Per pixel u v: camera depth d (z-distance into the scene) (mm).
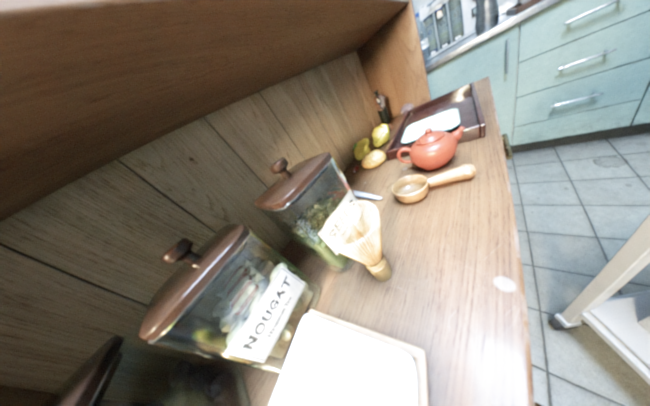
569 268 551
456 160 272
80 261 177
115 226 198
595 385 369
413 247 199
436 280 158
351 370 124
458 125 340
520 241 700
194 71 160
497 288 128
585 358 406
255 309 148
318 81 453
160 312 110
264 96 341
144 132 191
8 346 141
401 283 175
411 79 561
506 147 353
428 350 124
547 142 931
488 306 123
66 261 170
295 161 399
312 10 197
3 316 140
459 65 887
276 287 167
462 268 153
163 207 231
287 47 242
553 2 577
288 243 384
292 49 259
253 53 200
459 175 222
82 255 178
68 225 171
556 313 497
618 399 337
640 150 654
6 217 141
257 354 146
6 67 66
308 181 171
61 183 161
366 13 317
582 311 368
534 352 469
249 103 319
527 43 699
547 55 689
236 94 272
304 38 251
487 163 229
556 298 520
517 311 112
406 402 84
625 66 583
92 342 182
